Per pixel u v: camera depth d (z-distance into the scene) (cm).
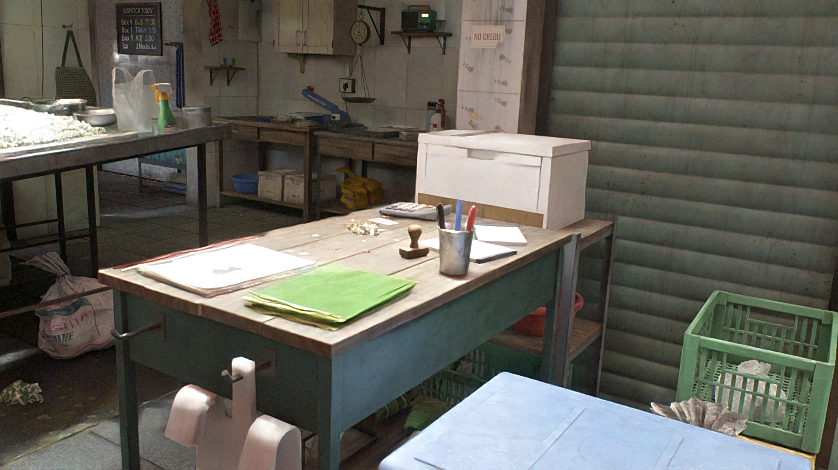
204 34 556.1
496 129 231.0
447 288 129.2
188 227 512.0
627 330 235.3
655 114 219.0
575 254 183.8
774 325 188.2
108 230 492.6
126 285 125.7
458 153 200.2
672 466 106.0
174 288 122.3
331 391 105.0
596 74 226.9
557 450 109.1
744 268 212.1
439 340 132.9
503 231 173.2
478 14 227.9
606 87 225.9
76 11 466.3
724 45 205.9
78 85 464.7
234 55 584.9
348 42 539.2
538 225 190.3
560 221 197.7
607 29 222.6
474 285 136.8
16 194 451.9
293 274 133.5
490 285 148.2
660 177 221.3
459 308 137.8
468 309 141.2
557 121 236.4
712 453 110.3
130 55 697.6
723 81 207.0
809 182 199.3
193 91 569.1
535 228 183.1
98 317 284.7
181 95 577.3
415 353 126.0
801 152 199.1
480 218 192.4
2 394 247.4
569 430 115.4
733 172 209.5
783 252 205.7
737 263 213.2
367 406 115.4
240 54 590.2
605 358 240.8
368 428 184.0
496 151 196.1
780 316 209.4
